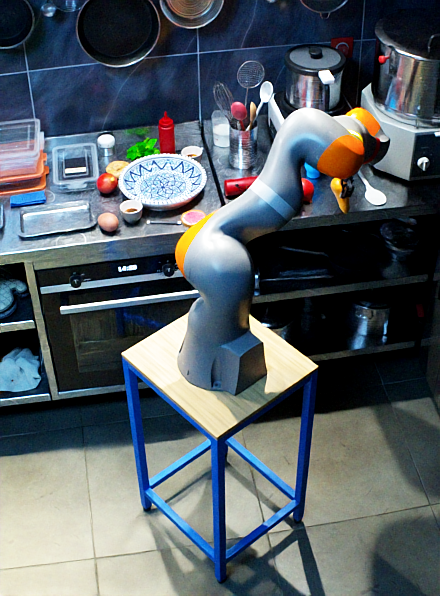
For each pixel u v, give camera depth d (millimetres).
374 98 3080
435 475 3246
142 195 3049
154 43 2965
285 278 3238
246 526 3105
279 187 2281
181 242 2377
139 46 3005
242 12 3076
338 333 3538
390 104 3000
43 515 3146
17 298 3168
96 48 2983
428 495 3180
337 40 3200
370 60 3288
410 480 3233
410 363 3669
